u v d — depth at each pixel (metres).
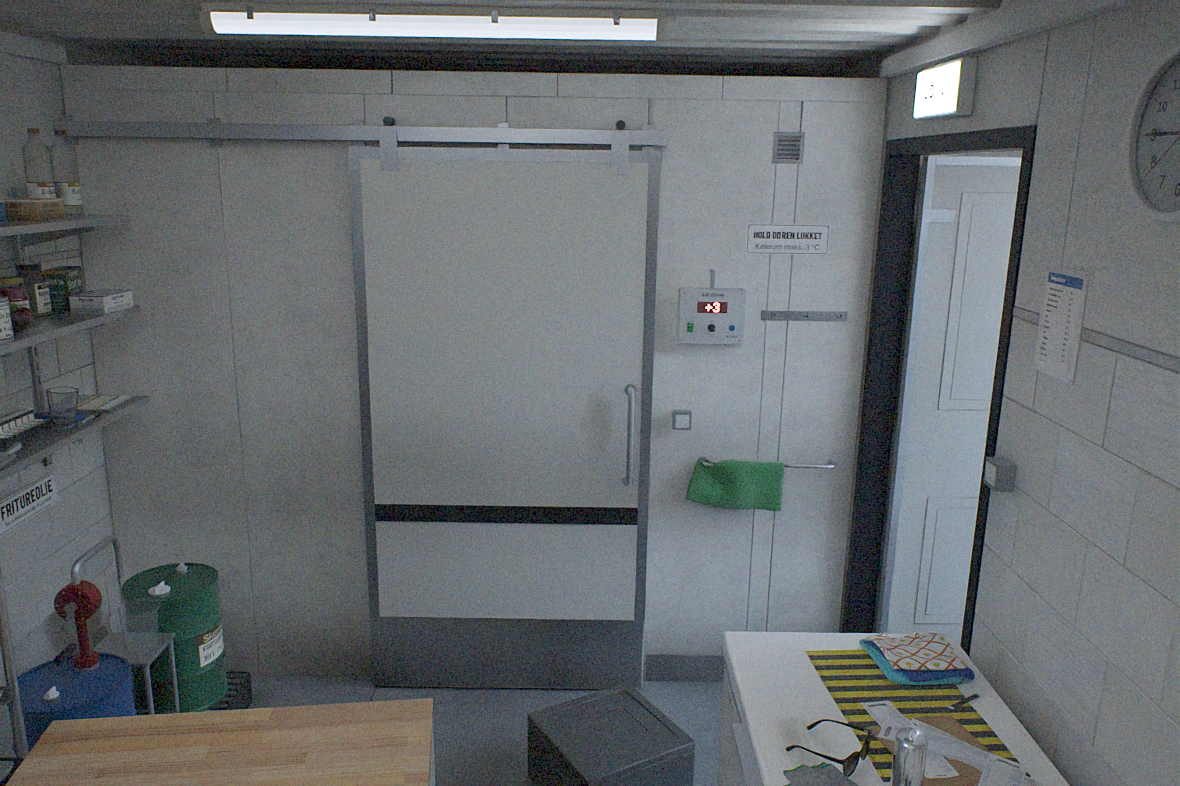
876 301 3.294
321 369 3.439
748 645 2.332
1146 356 1.708
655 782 2.898
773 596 3.661
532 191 3.192
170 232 3.316
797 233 3.312
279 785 1.671
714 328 3.316
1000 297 3.247
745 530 3.593
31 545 3.067
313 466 3.531
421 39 3.132
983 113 2.430
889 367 3.352
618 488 3.456
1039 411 2.107
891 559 3.483
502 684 3.655
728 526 3.589
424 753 1.769
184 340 3.412
